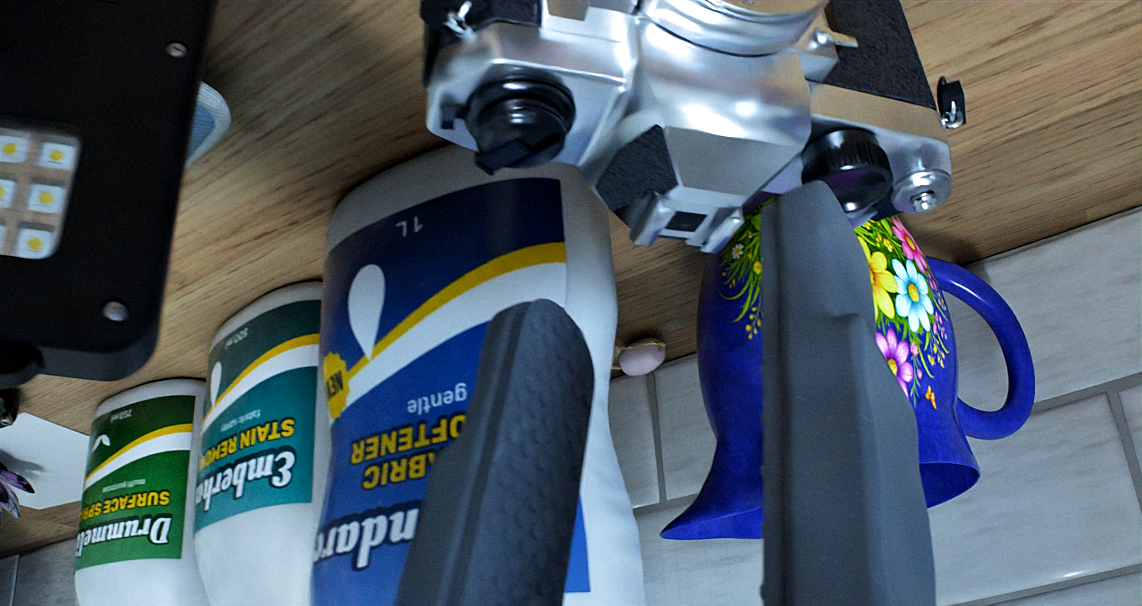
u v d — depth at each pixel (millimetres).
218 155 308
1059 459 364
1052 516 358
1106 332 370
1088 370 370
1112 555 338
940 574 377
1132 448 349
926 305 304
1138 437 349
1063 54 287
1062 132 328
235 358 393
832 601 94
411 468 266
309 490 345
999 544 367
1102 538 343
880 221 320
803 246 135
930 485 338
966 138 329
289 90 282
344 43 266
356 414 289
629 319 450
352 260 311
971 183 357
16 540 811
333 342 305
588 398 178
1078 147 337
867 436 106
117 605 429
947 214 379
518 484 150
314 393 363
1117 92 306
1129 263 373
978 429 328
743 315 314
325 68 275
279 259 375
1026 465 371
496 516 142
